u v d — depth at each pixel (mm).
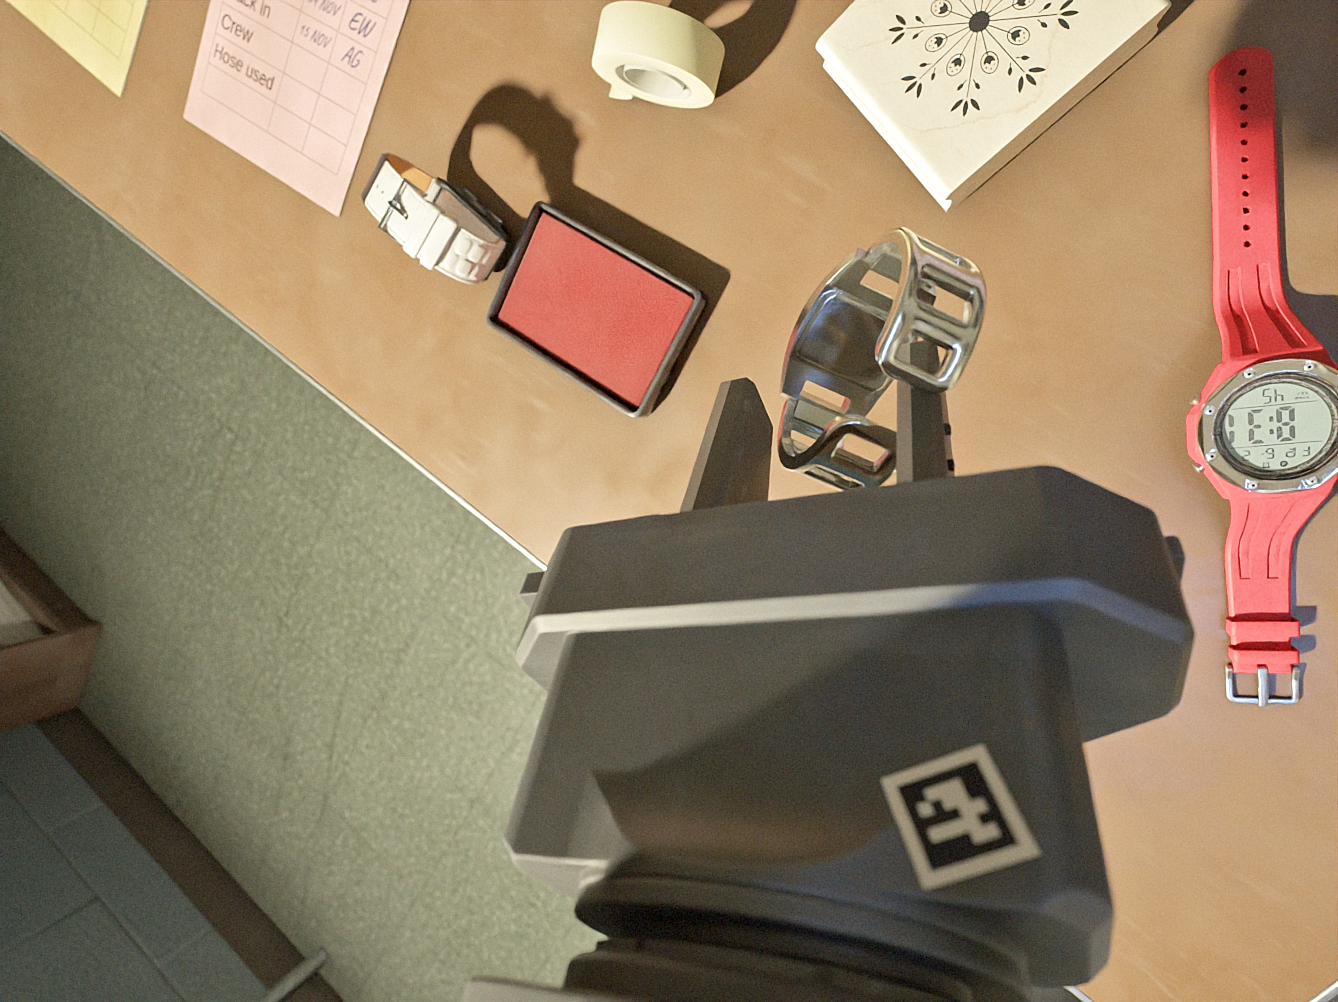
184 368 1583
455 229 328
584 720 114
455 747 1424
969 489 110
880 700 97
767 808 92
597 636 125
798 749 97
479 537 1329
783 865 82
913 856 82
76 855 1645
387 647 1459
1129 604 96
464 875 1463
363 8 389
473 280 351
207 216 459
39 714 1844
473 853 1445
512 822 108
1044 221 280
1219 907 289
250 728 1665
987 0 251
